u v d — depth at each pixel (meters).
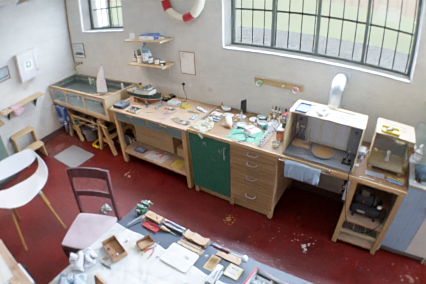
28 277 1.368
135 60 3.243
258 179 2.576
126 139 4.088
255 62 2.644
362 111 2.350
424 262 2.164
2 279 1.250
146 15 2.972
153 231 1.704
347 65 2.245
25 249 2.313
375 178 2.020
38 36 3.384
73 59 4.126
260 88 2.768
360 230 2.476
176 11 2.758
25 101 3.420
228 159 2.641
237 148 2.511
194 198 3.059
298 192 3.120
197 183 3.067
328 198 3.023
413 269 2.148
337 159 2.217
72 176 2.054
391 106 2.183
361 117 2.093
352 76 2.240
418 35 1.840
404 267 2.184
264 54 2.553
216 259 1.535
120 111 3.106
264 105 2.847
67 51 3.966
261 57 2.585
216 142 2.606
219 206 2.955
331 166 2.141
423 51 1.801
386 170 2.100
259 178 2.563
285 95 2.669
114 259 1.481
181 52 3.009
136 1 2.929
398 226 2.129
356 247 2.441
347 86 2.303
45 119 3.993
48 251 2.358
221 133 2.600
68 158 3.715
